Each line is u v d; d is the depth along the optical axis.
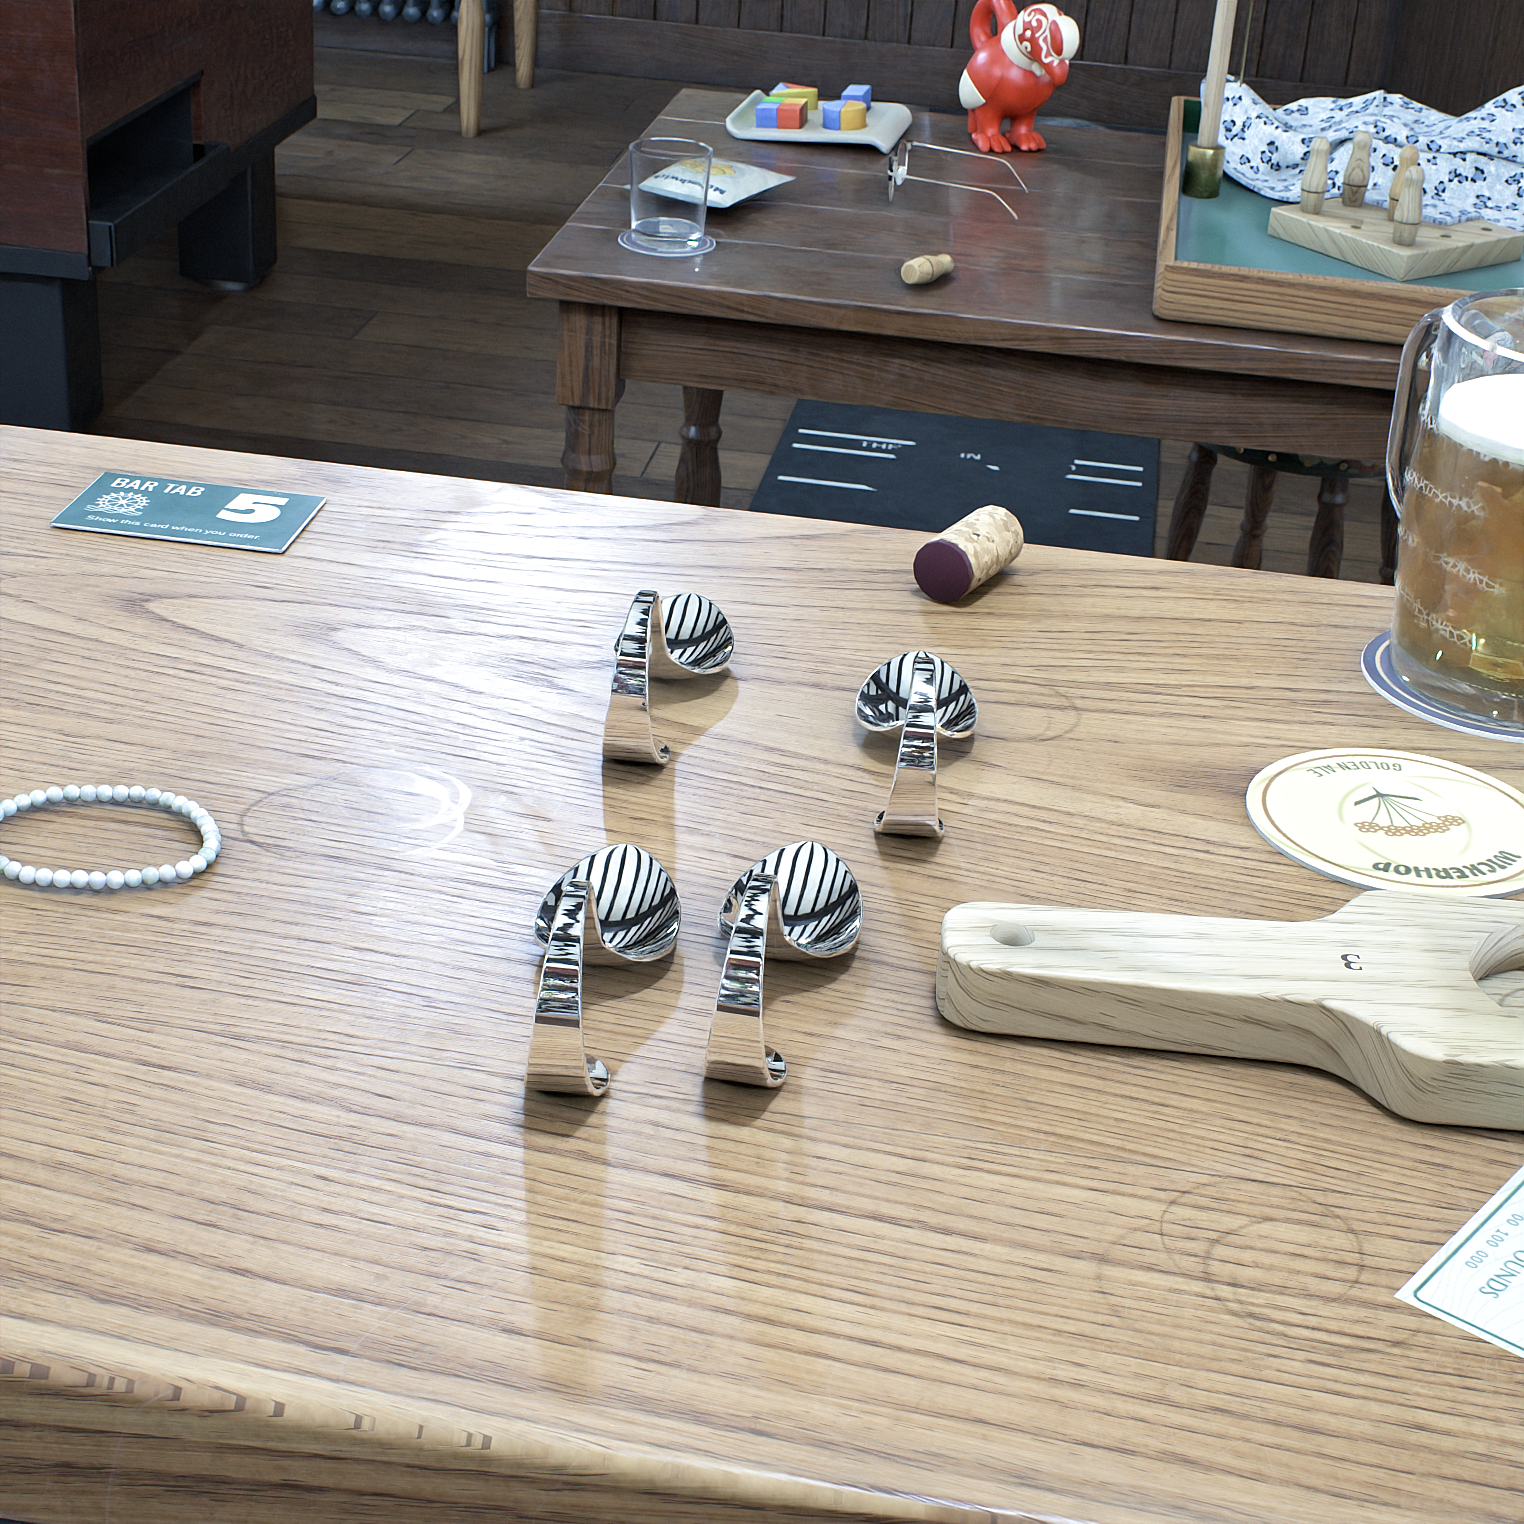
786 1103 0.635
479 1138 0.614
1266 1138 0.635
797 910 0.711
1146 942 0.672
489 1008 0.665
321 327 4.540
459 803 0.761
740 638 0.878
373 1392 0.534
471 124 5.776
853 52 6.313
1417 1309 0.579
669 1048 0.653
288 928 0.693
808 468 4.058
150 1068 0.632
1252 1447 0.535
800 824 0.763
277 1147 0.606
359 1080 0.633
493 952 0.689
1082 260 2.591
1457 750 0.835
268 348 4.422
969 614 0.908
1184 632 0.905
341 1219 0.584
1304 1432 0.540
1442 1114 0.640
